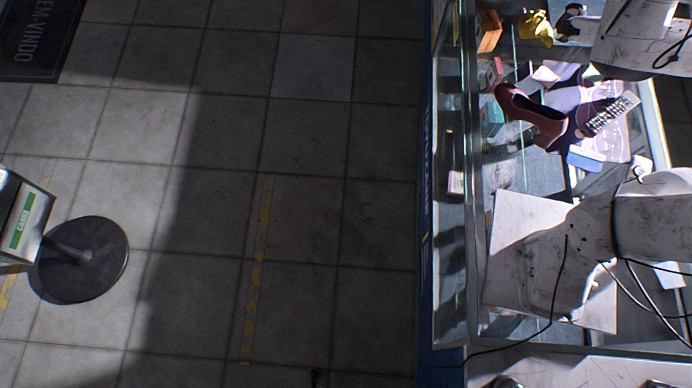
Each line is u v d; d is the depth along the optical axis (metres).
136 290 2.006
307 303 1.970
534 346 1.007
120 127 2.335
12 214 1.440
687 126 2.277
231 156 2.258
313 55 2.492
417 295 1.813
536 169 1.656
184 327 1.940
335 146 2.269
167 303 1.981
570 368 0.981
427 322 1.558
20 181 1.475
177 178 2.216
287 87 2.413
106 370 1.879
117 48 2.535
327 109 2.354
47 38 2.566
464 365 1.004
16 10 2.652
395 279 2.004
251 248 2.071
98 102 2.397
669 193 0.709
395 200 2.150
